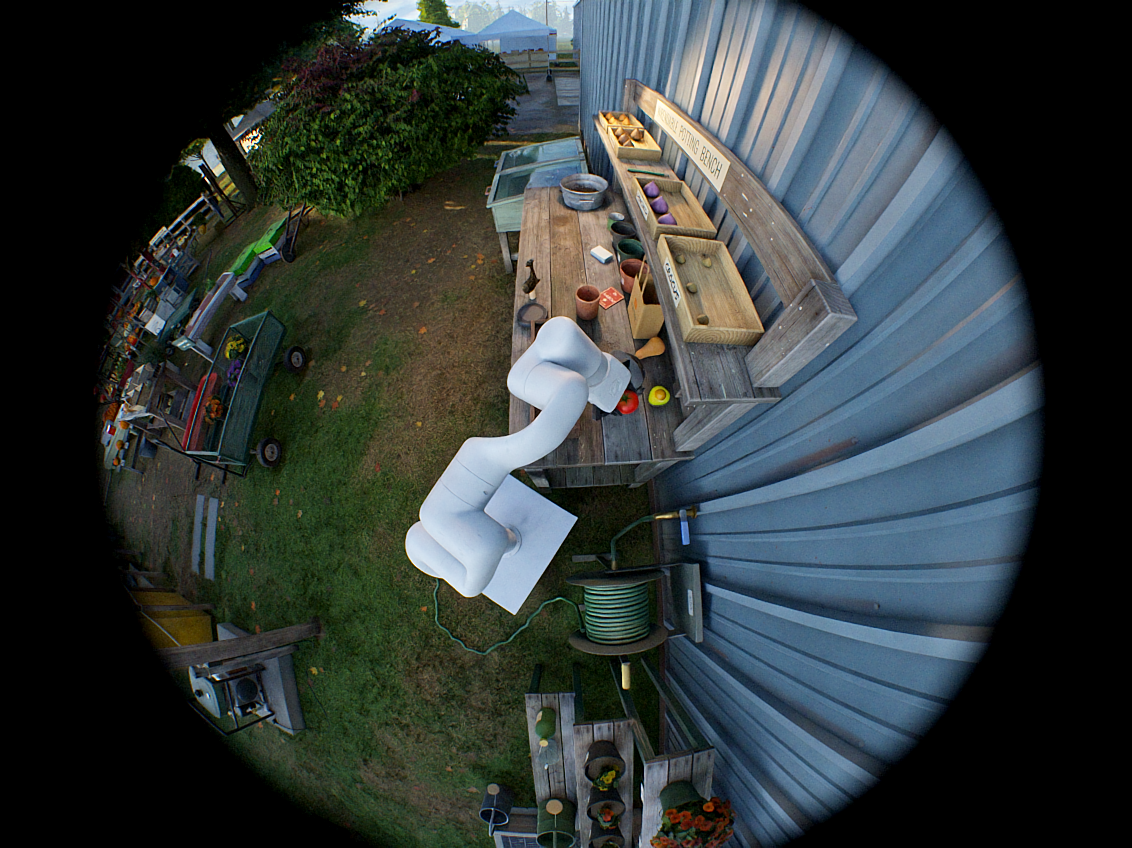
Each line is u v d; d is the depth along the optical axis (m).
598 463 0.968
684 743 0.862
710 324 0.568
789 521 0.580
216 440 1.510
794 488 0.541
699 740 0.614
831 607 0.399
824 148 0.306
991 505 0.128
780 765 0.339
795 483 0.538
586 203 1.420
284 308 2.467
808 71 0.228
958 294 0.165
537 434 0.407
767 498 0.644
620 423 1.016
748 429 0.764
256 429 1.932
